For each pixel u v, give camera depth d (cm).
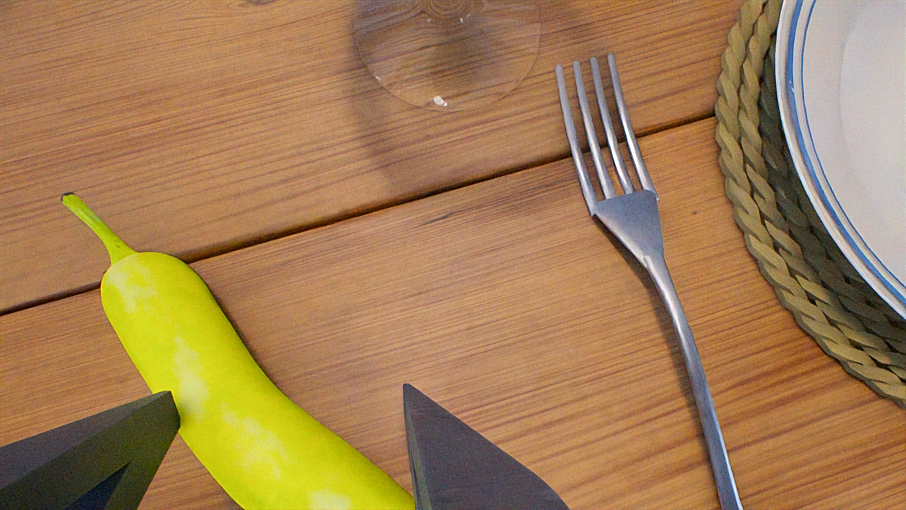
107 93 16.7
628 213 16.5
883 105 17.2
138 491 10.5
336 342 15.7
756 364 16.4
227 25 17.4
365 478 11.4
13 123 16.3
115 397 15.0
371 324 15.8
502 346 16.0
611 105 17.8
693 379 14.9
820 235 16.9
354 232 16.3
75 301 15.4
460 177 17.0
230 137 16.7
